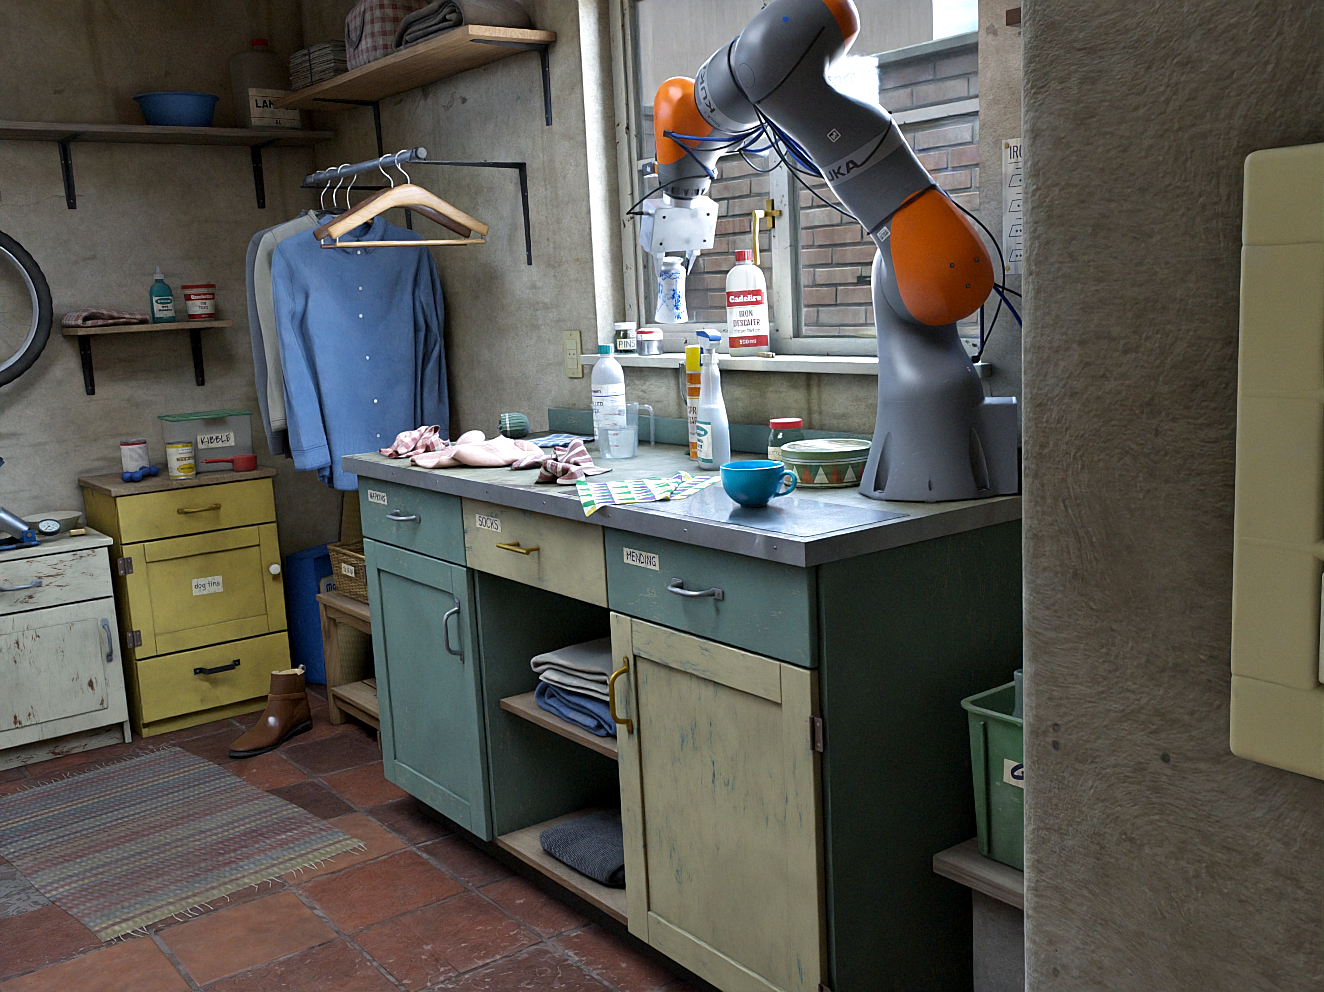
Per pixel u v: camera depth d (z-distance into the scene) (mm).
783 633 1910
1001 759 1870
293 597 4339
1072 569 308
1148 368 284
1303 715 260
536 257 3387
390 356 3664
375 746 3729
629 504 2187
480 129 3522
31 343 3864
